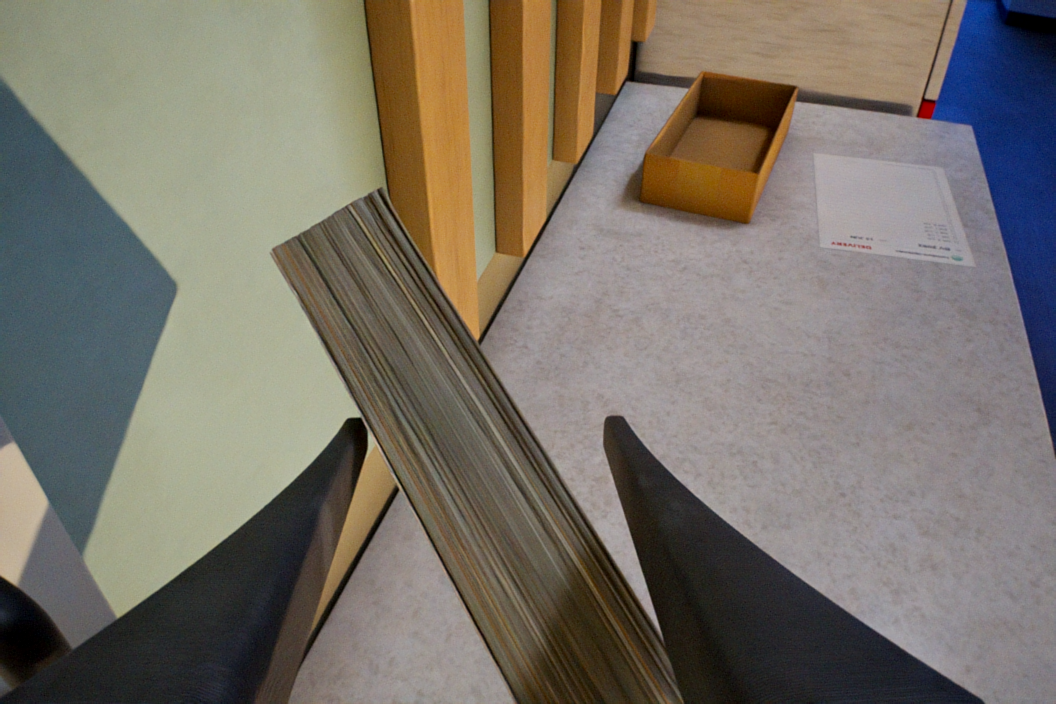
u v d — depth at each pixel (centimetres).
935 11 101.3
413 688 45.6
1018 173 283.1
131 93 23.3
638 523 11.0
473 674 46.2
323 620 49.6
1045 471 58.1
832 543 53.3
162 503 28.5
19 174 20.1
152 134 24.5
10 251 20.3
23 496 12.3
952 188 90.1
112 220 23.6
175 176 25.8
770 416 62.3
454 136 42.1
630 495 11.6
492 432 12.5
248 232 30.3
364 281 13.6
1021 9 397.1
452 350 13.1
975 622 48.8
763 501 56.0
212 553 9.0
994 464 58.7
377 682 45.8
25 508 12.4
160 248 25.8
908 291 75.0
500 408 12.7
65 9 20.3
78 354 23.3
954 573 51.5
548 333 70.0
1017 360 67.6
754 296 74.3
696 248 80.5
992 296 74.6
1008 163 288.7
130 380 25.7
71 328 22.9
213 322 29.3
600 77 83.8
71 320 22.8
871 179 91.4
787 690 6.7
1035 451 59.7
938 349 68.7
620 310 72.6
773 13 107.6
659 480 11.2
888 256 79.5
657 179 85.0
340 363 13.1
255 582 8.4
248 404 32.6
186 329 27.9
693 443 60.1
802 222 84.3
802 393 64.4
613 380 65.4
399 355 13.1
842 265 78.3
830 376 65.9
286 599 8.5
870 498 56.3
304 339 35.8
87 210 22.6
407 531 53.8
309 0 31.1
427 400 12.8
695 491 56.6
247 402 32.5
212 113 27.0
